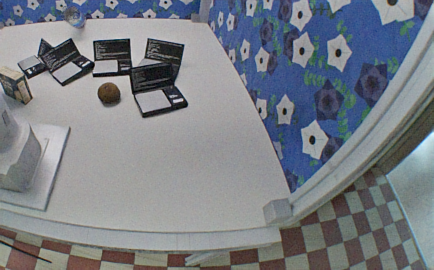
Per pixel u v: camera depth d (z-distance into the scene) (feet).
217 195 1.137
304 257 2.387
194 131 1.529
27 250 3.107
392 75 0.403
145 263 2.920
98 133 1.581
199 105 1.732
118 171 1.330
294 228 2.861
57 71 2.153
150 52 2.273
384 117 0.402
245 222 0.981
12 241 3.214
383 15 0.410
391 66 0.405
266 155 1.293
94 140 1.533
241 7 1.861
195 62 2.236
